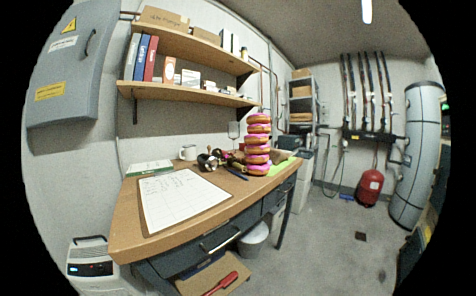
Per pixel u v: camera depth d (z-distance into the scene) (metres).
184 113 0.679
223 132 0.909
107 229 0.359
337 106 1.480
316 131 1.805
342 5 0.400
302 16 0.741
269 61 1.279
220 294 0.360
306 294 0.342
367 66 0.904
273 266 0.632
